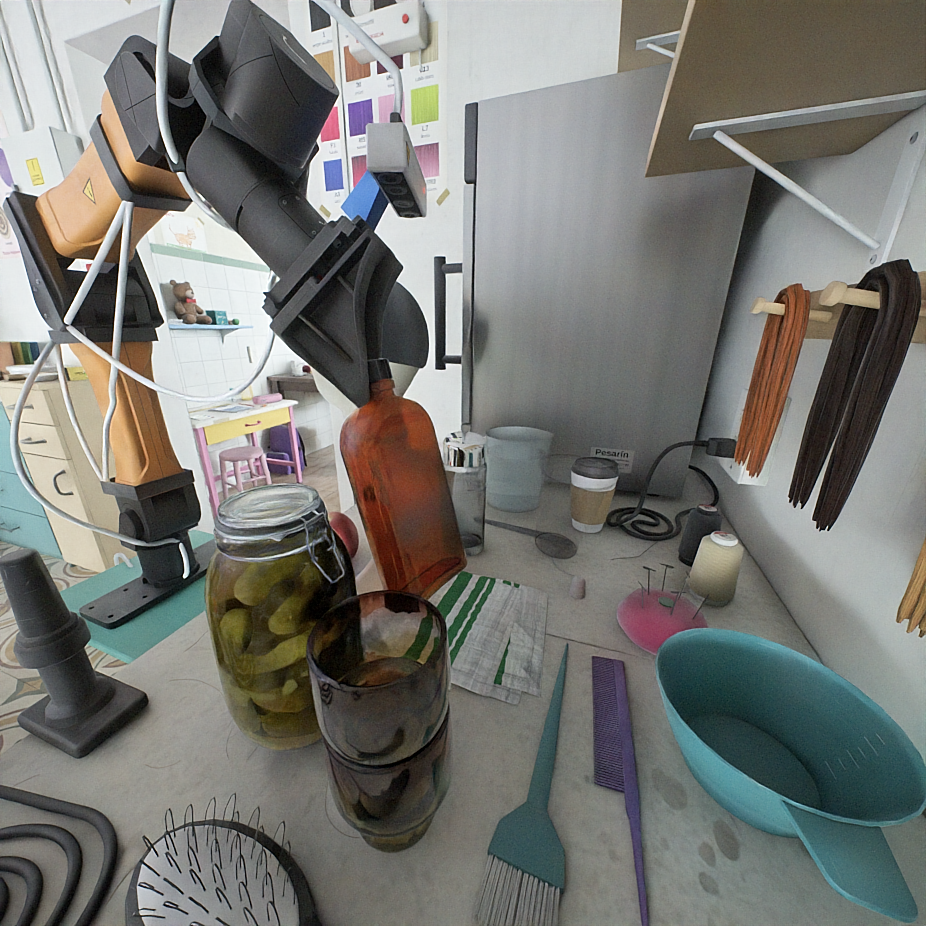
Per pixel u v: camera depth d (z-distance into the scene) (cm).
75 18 131.7
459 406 129.1
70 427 153.6
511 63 95.7
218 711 31.1
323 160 118.5
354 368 30.4
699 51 26.3
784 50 26.2
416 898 20.8
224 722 30.2
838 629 34.8
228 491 276.8
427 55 100.9
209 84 25.4
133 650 44.4
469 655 35.3
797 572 42.2
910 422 29.8
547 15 90.6
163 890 19.8
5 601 164.6
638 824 23.6
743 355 65.9
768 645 29.5
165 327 179.4
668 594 39.1
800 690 28.0
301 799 25.2
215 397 36.2
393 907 20.5
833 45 25.7
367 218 28.5
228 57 25.0
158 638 46.2
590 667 35.1
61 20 133.7
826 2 22.3
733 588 42.0
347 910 20.4
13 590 25.4
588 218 58.9
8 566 24.9
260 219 27.6
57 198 36.9
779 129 36.5
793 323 37.8
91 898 20.4
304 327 29.6
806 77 29.0
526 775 26.6
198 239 240.2
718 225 54.0
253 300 282.8
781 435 49.5
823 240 45.5
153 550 52.1
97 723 28.7
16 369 173.1
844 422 27.5
